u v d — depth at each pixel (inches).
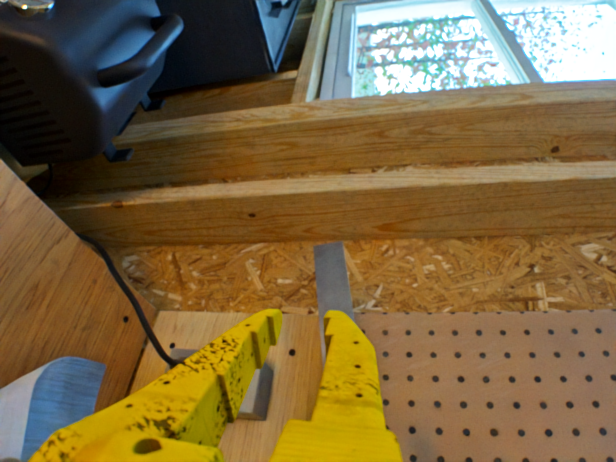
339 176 23.93
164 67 33.19
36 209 12.12
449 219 24.18
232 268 27.89
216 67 32.76
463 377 13.80
